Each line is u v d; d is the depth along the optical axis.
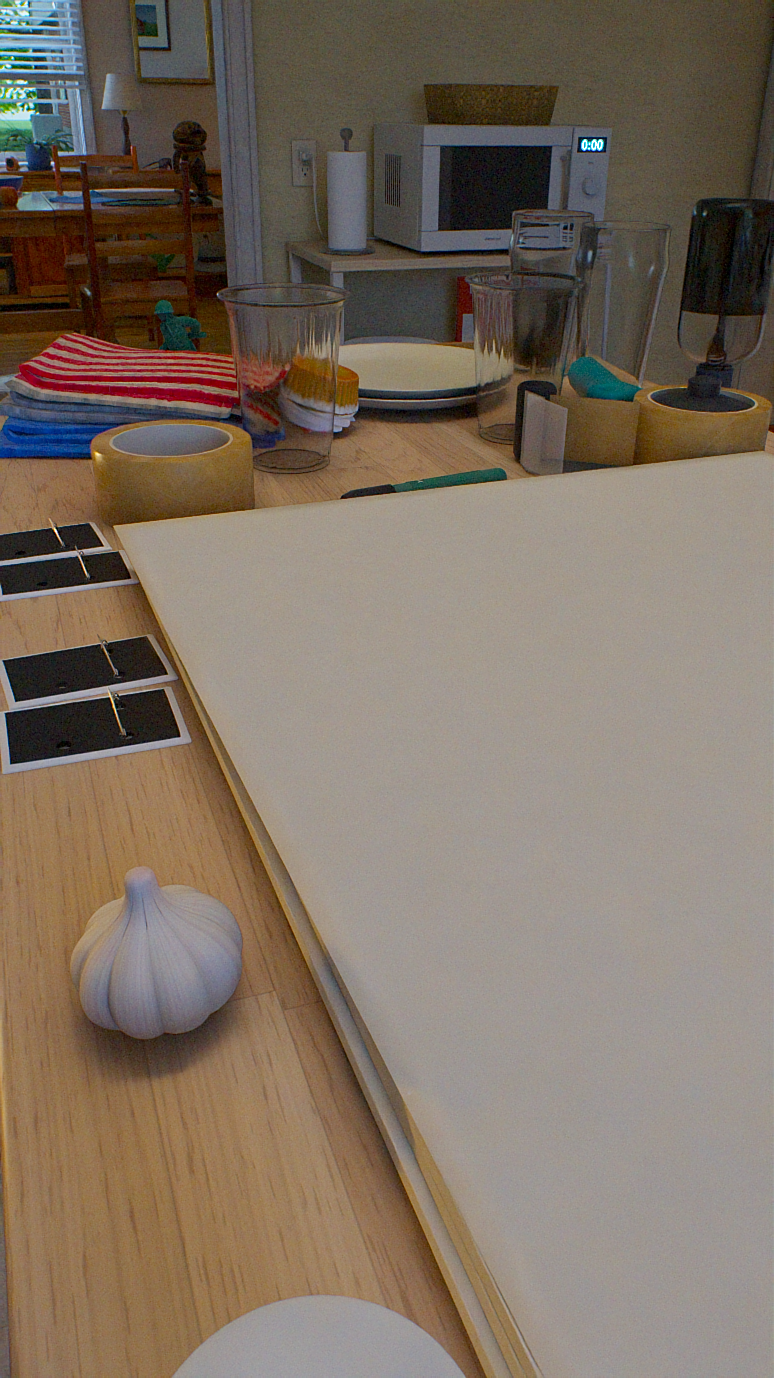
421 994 0.300
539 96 2.771
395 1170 0.283
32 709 0.489
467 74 3.047
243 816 0.407
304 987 0.341
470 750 0.413
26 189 6.159
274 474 0.806
